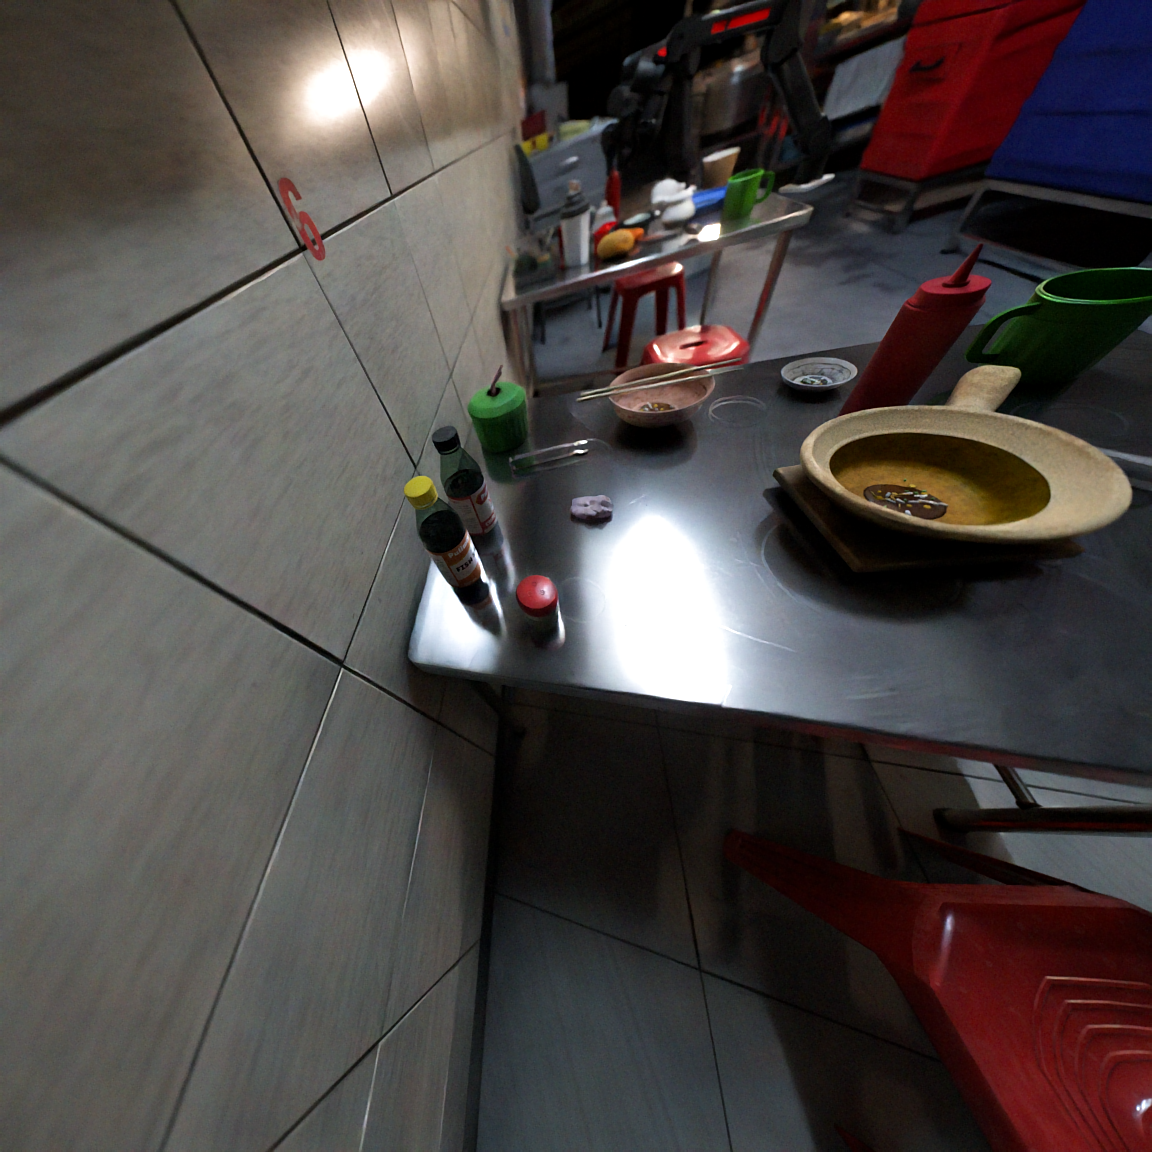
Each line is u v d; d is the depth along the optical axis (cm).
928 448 35.9
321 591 32.7
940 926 36.4
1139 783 23.5
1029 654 27.5
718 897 68.0
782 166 281.9
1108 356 41.3
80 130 18.2
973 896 37.3
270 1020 25.1
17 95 16.1
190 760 21.2
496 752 87.9
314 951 29.2
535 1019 65.5
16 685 14.9
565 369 220.0
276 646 27.6
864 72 242.1
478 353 96.8
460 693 66.2
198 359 23.2
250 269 27.5
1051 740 24.5
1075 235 154.5
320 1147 28.5
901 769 71.2
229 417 25.0
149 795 19.1
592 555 45.9
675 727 87.1
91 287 18.2
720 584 38.4
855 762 73.8
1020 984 33.1
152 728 19.5
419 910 46.2
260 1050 24.2
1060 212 167.7
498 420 60.9
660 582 40.6
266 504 27.5
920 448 36.3
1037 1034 31.5
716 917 66.5
